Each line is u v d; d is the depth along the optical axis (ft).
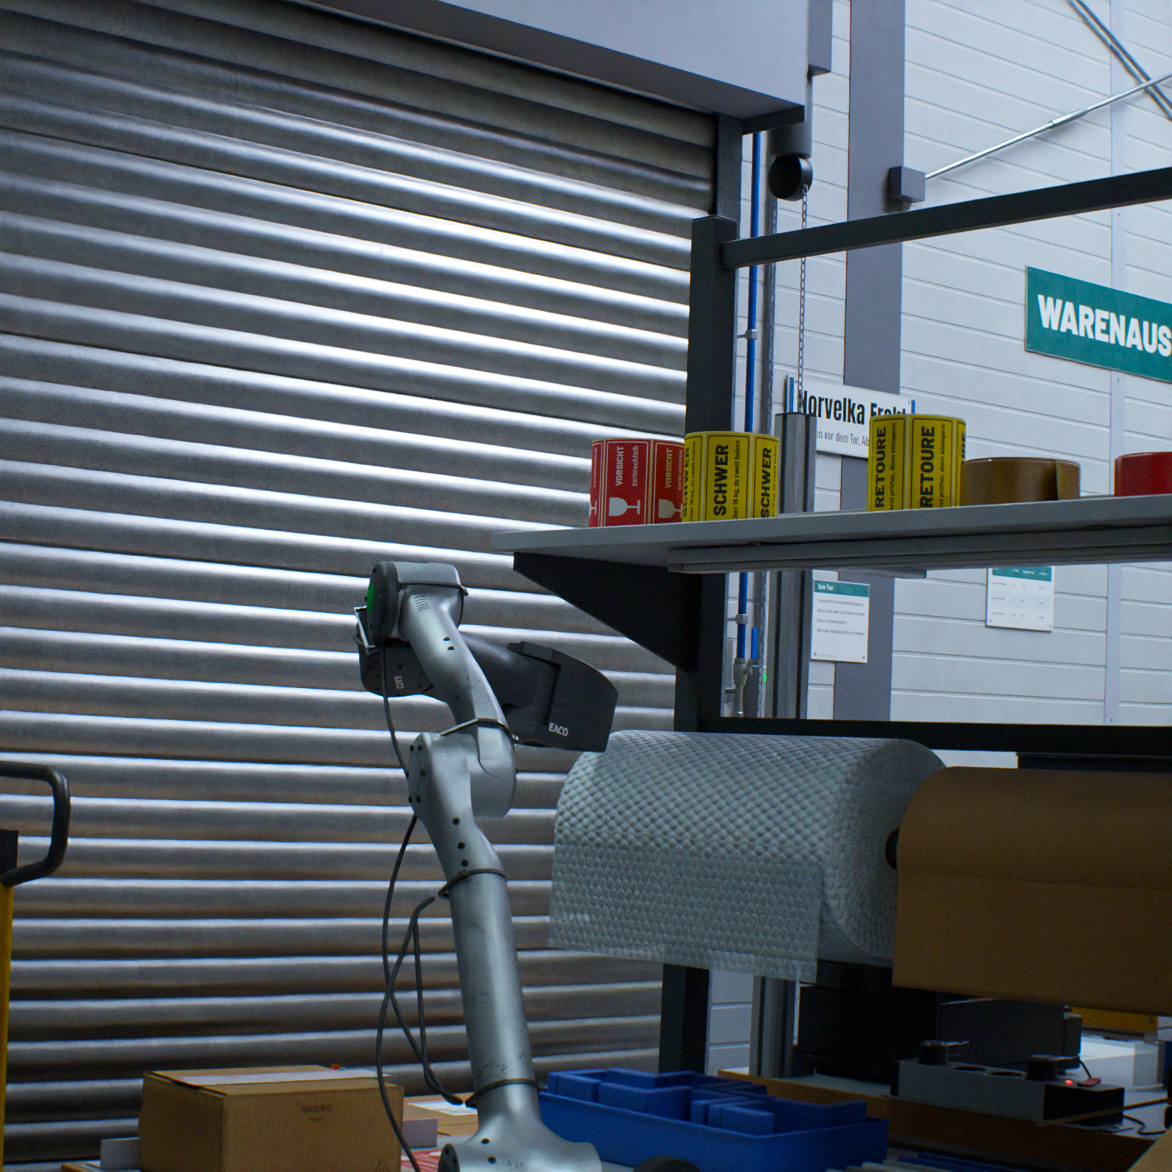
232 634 16.235
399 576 6.763
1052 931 7.006
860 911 7.729
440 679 6.353
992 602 21.775
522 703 7.185
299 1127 7.370
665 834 8.204
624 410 18.622
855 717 20.521
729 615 19.654
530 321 18.084
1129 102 23.733
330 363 16.895
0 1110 12.470
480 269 17.817
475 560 17.601
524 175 18.148
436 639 6.465
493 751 6.190
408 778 6.292
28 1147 14.954
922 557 7.450
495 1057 5.664
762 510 8.351
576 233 18.436
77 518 15.541
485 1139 5.500
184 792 15.907
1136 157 23.737
